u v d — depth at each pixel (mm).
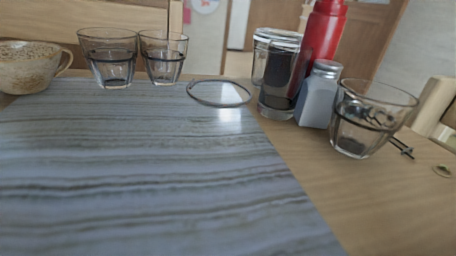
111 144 251
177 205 192
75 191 191
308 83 328
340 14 320
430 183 264
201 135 288
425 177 273
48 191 188
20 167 206
